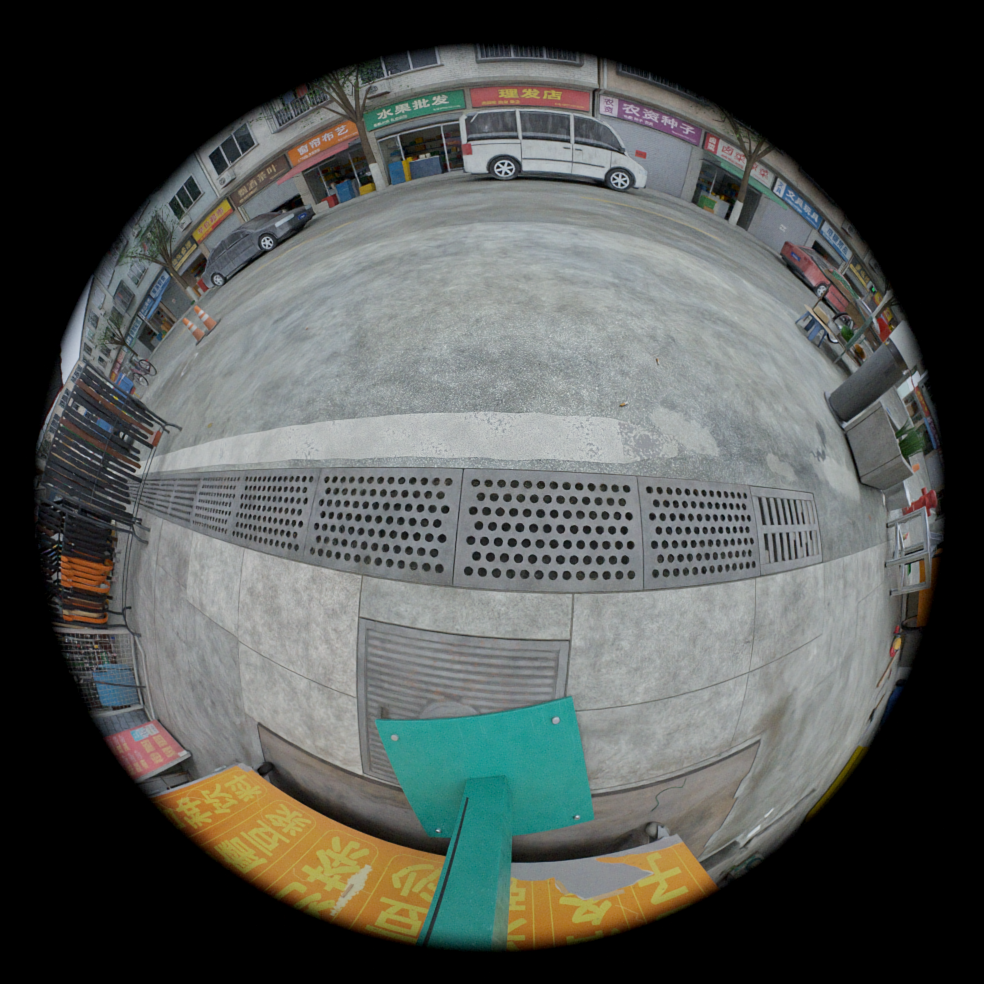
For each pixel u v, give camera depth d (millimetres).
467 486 668
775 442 629
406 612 581
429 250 1209
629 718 447
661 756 384
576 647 527
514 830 328
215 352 1295
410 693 516
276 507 735
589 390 734
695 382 727
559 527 645
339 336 951
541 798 373
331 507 683
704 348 785
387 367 834
